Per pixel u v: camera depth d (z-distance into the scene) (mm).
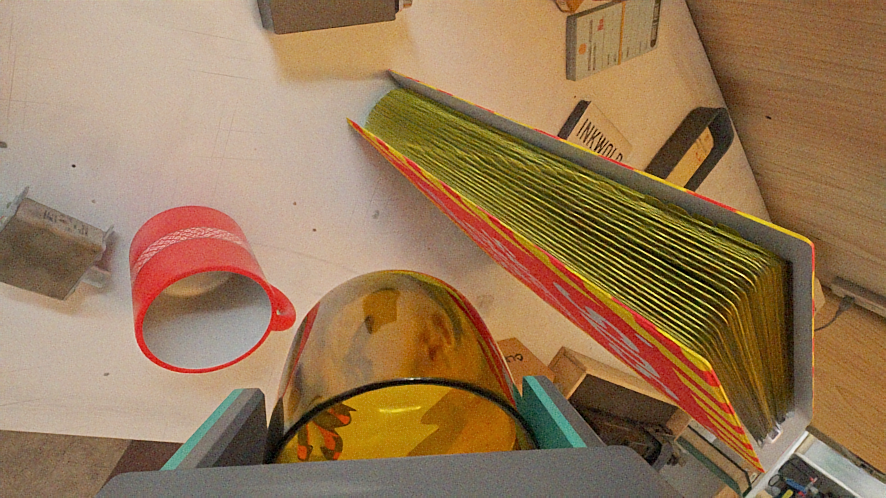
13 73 262
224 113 328
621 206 204
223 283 379
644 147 605
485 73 426
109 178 309
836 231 809
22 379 337
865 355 1011
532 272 307
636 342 219
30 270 284
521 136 271
